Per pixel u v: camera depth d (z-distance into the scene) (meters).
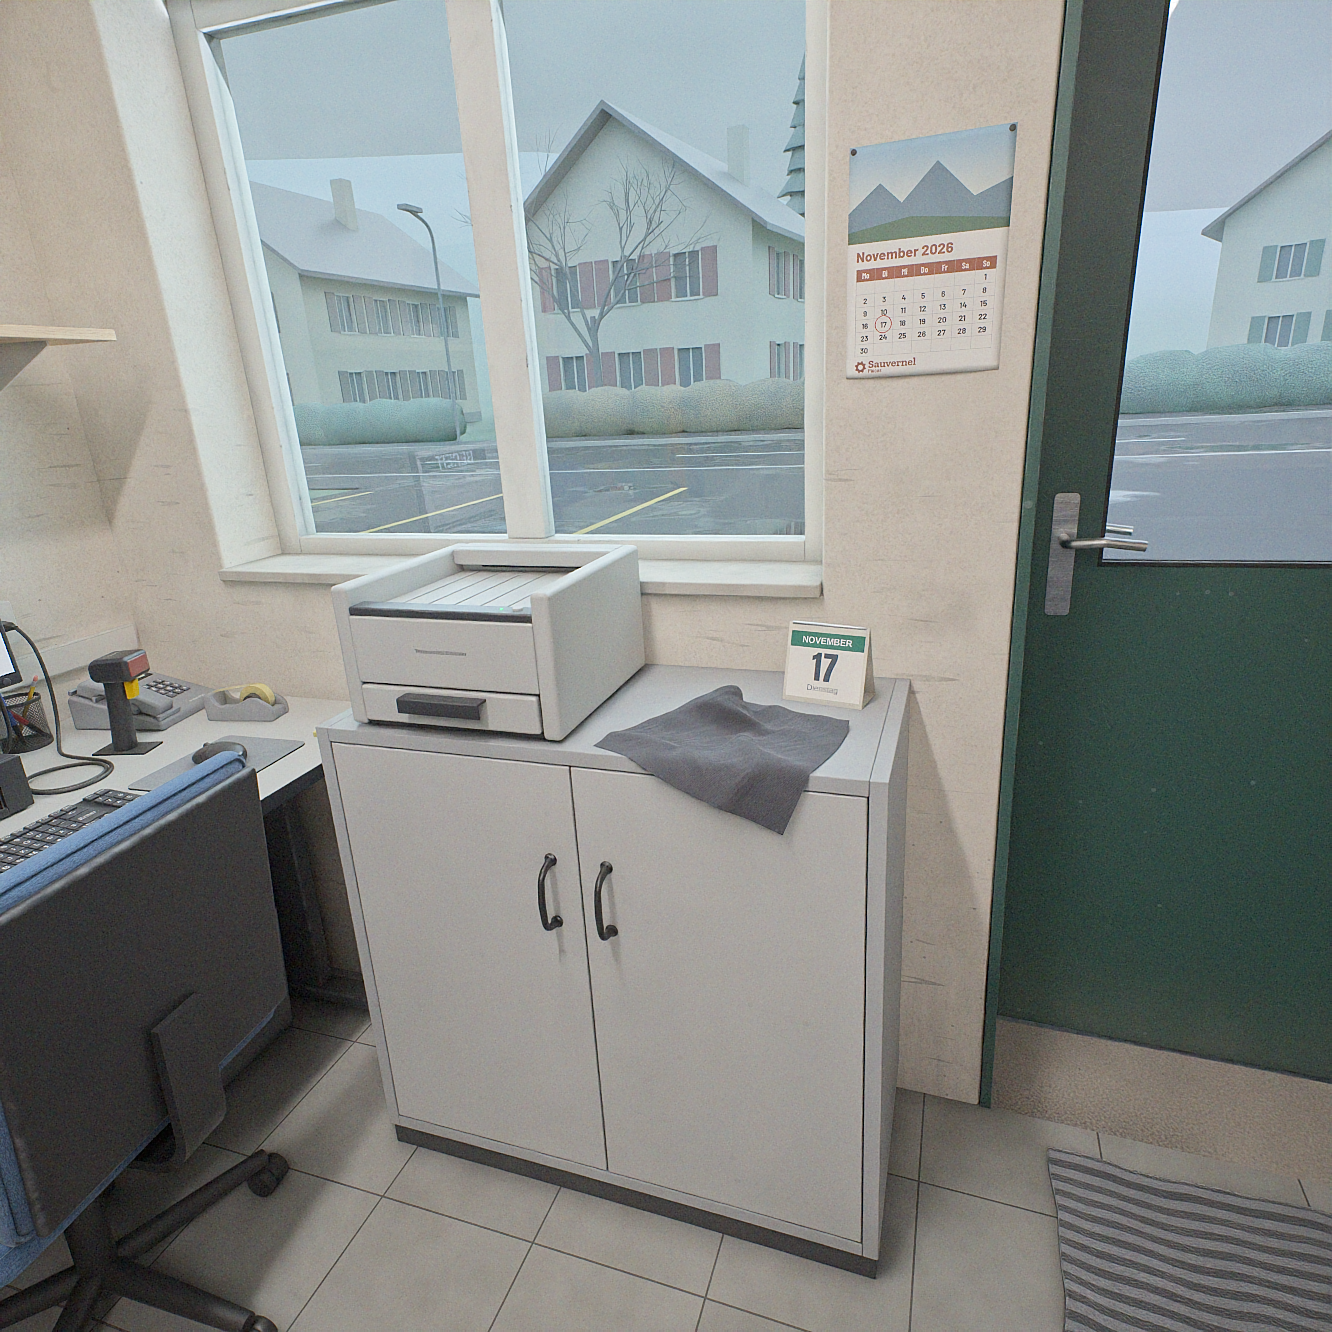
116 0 1.602
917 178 1.213
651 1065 1.366
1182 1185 1.472
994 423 1.278
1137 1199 1.456
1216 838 1.602
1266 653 1.481
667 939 1.277
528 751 1.255
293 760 1.558
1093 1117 1.620
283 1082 1.812
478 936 1.405
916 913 1.573
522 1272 1.398
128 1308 1.391
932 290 1.248
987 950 1.554
